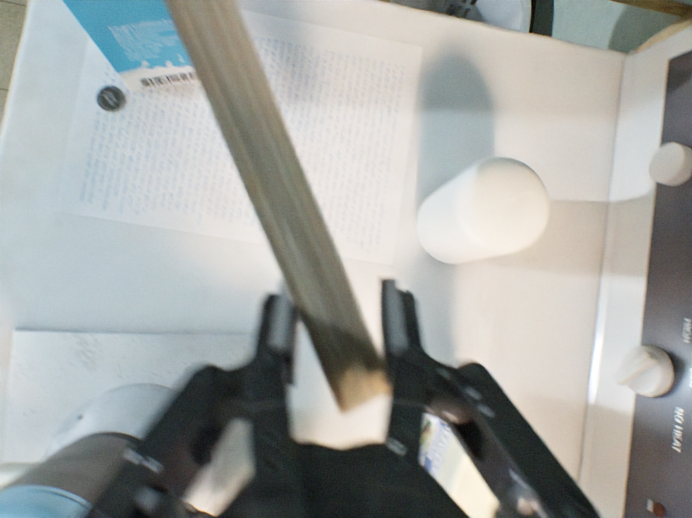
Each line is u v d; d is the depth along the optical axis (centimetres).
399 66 48.6
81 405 40.4
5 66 132.2
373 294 46.8
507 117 49.6
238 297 45.4
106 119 45.1
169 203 45.3
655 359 40.9
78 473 27.1
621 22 97.3
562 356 48.5
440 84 49.0
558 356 48.5
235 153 18.1
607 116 50.8
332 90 47.7
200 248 45.3
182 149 45.7
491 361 47.7
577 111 50.5
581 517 12.8
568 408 48.2
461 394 15.9
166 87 46.0
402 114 48.3
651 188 46.0
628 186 48.5
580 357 48.7
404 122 48.3
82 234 44.3
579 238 49.6
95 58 45.4
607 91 51.0
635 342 44.9
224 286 45.3
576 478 47.8
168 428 14.9
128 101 45.5
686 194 42.7
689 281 41.1
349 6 48.5
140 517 13.6
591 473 46.9
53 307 43.6
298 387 45.5
